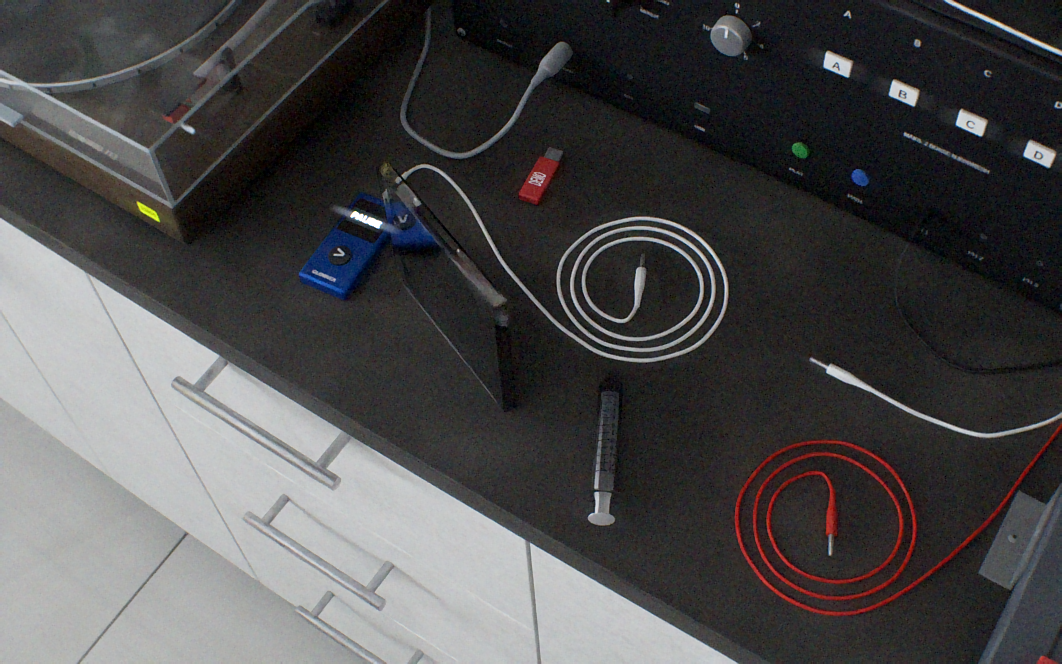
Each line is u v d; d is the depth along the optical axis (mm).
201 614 1678
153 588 1702
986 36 751
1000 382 854
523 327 895
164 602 1690
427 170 982
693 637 787
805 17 818
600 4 926
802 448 832
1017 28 755
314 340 896
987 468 817
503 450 840
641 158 980
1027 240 846
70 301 1144
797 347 877
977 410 842
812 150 911
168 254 946
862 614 764
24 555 1735
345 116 1019
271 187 979
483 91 1028
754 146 945
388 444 848
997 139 796
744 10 846
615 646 956
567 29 970
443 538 1002
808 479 819
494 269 925
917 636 754
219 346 906
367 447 943
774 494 811
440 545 1021
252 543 1456
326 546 1251
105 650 1651
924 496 808
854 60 821
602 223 945
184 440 1275
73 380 1389
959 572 776
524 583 968
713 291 903
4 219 1005
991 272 892
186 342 1017
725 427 843
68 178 996
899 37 783
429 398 865
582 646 1005
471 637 1187
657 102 973
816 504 808
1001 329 878
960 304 892
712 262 921
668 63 932
